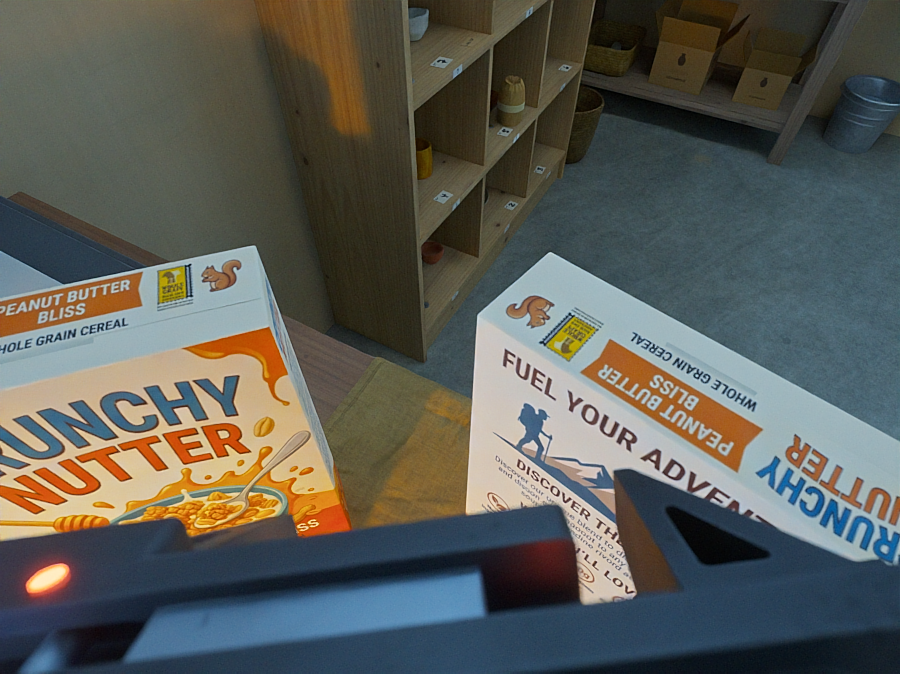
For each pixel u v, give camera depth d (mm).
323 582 65
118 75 914
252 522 116
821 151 2566
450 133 1561
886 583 51
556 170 2355
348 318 1791
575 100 2125
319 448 367
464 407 587
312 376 615
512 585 66
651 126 2696
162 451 304
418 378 614
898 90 2461
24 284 519
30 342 252
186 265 286
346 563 65
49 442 269
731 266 2055
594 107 2396
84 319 261
